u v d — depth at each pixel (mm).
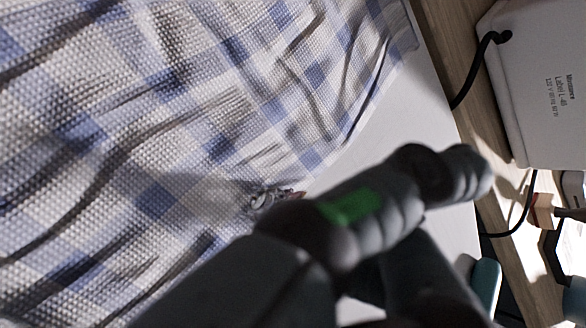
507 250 402
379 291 85
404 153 60
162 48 141
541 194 417
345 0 208
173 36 144
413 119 258
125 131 133
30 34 114
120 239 132
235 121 163
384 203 52
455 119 321
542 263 448
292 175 184
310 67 192
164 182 142
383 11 231
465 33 306
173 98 144
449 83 298
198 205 151
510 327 572
